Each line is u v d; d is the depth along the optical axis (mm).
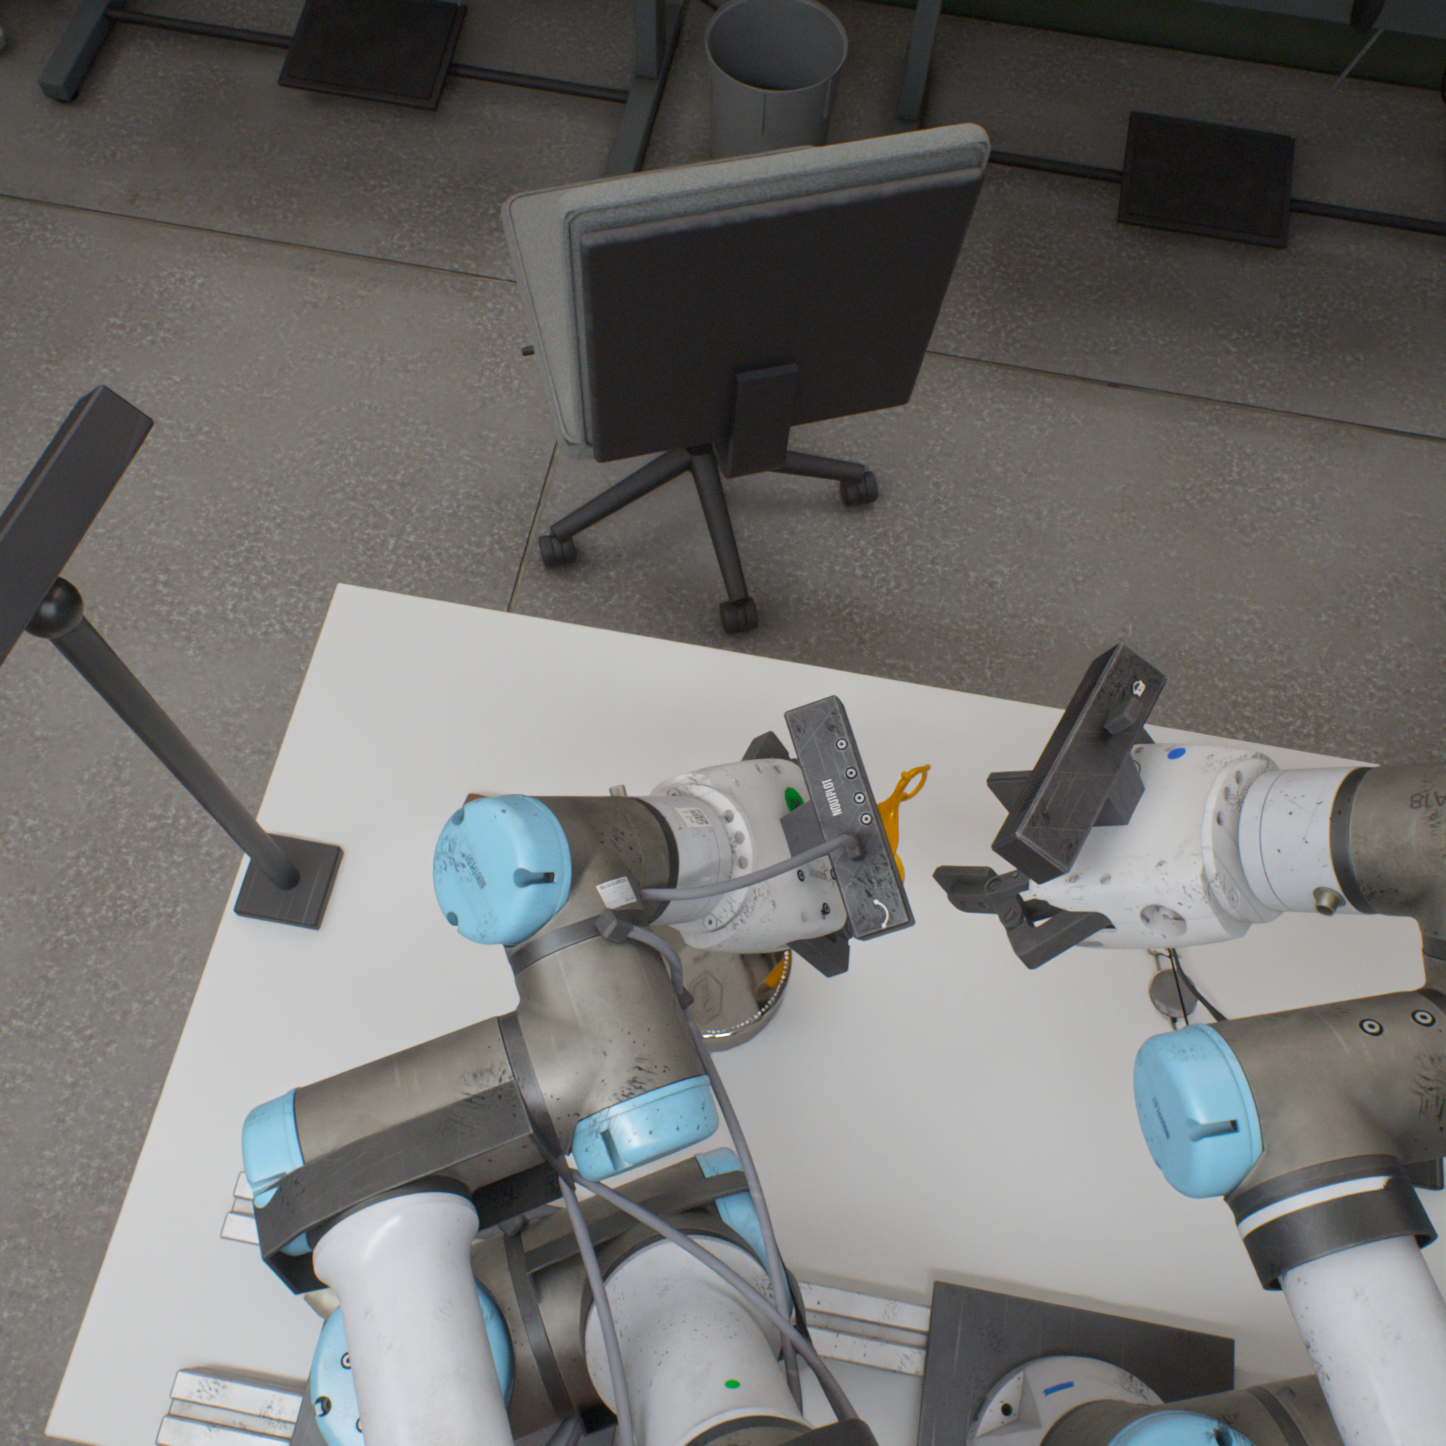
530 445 2184
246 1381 779
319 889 924
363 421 2194
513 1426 608
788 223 1266
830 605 2078
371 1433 454
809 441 2204
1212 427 2241
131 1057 1764
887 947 931
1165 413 2250
